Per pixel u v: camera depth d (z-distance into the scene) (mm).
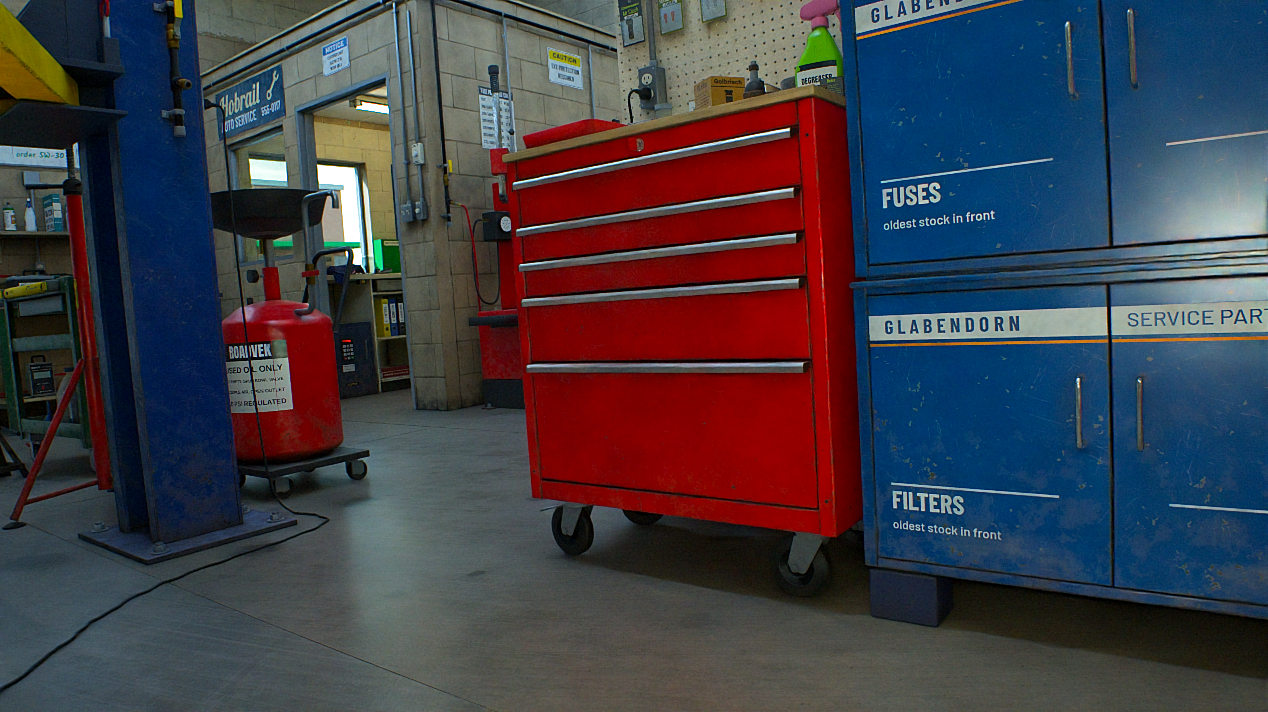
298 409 2770
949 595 1419
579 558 1890
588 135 1668
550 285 1786
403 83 4794
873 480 1406
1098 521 1192
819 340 1410
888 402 1375
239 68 5936
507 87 5255
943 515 1336
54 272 5723
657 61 2112
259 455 2739
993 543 1290
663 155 1543
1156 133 1098
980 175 1248
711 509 1586
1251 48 1020
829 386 1409
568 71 5723
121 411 2344
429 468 3103
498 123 4445
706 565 1780
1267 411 1050
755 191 1461
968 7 1232
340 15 5114
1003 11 1202
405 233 4914
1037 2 1172
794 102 1395
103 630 1595
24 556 2176
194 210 2244
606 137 1641
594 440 1752
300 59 5433
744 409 1519
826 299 1402
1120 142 1127
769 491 1503
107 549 2203
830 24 1828
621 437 1706
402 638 1484
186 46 2223
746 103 1443
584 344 1743
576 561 1870
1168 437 1126
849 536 1797
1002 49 1209
